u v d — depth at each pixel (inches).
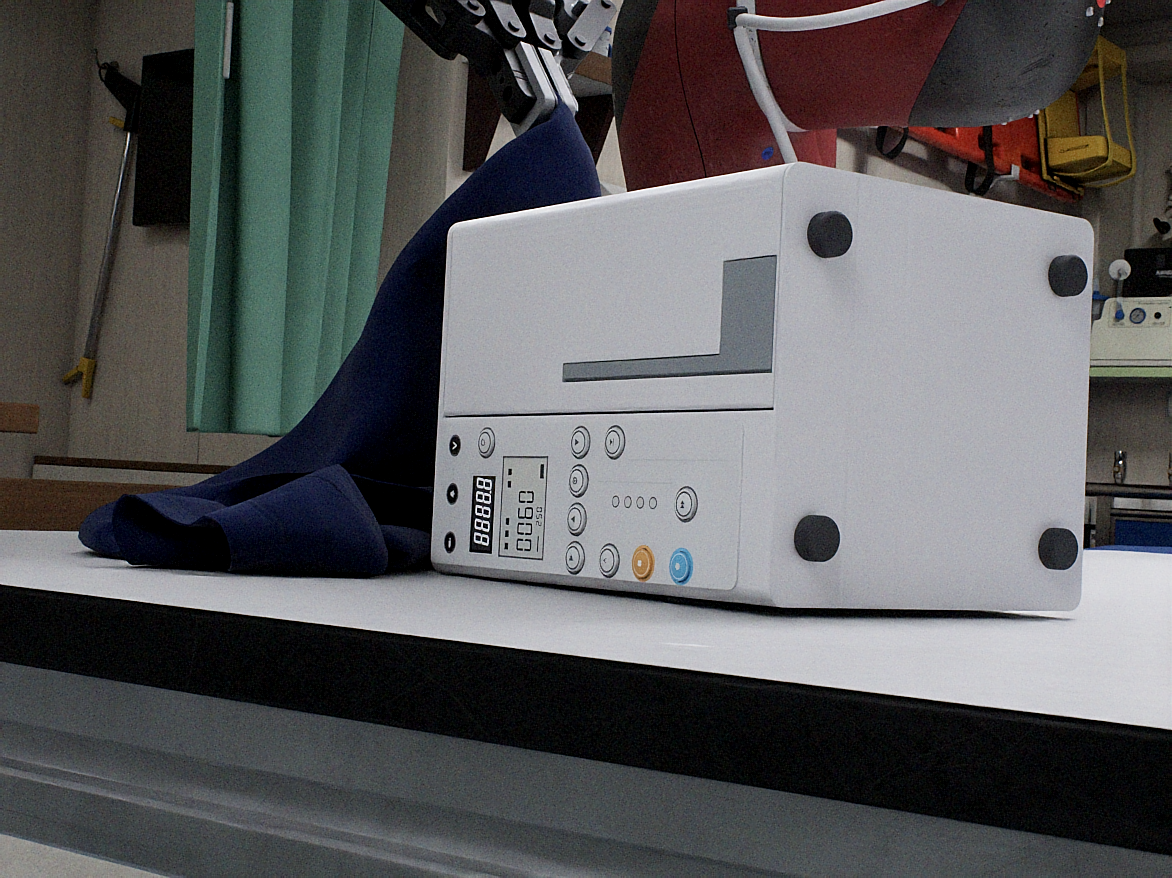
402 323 28.87
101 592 20.04
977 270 24.02
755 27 41.66
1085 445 25.22
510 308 26.62
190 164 141.81
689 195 23.56
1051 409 24.83
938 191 23.62
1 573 22.37
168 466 139.43
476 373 27.21
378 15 125.20
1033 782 13.09
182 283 145.15
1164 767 12.53
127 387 148.40
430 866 16.98
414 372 28.88
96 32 153.65
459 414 27.55
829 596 22.43
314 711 17.47
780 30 40.95
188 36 146.56
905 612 24.51
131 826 19.49
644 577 23.69
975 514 23.94
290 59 118.72
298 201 120.77
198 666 18.44
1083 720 12.95
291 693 17.62
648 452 23.81
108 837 19.71
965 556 23.82
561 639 17.16
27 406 85.02
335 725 17.79
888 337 23.07
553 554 25.31
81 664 19.54
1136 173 214.55
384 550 25.59
